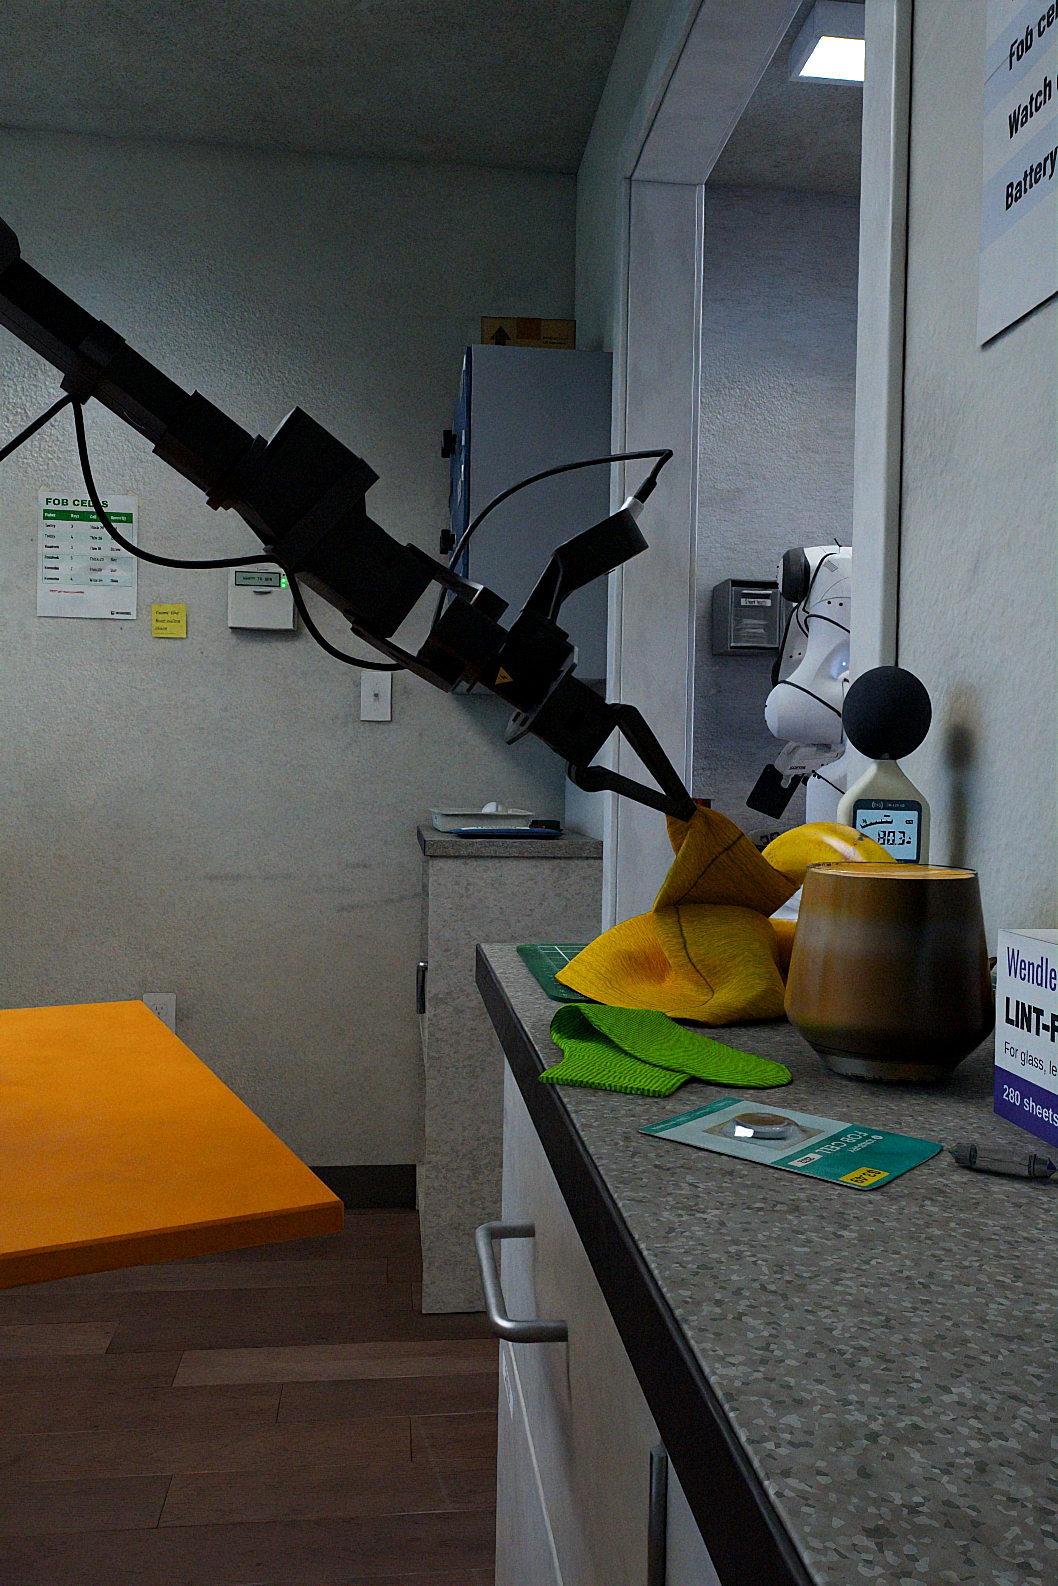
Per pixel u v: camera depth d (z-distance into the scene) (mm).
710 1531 247
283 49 2367
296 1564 1559
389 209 2786
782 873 699
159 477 2735
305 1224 445
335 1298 2341
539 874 2288
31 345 604
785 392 2908
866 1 1049
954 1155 404
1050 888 763
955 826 892
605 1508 476
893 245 991
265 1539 1609
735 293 2888
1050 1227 352
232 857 2770
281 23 2285
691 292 2185
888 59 999
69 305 578
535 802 2853
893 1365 268
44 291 573
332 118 2614
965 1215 361
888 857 696
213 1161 495
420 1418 1914
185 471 635
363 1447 1830
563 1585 580
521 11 2235
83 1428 1869
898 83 989
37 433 2701
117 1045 696
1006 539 825
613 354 2235
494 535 2266
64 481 2710
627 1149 418
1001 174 836
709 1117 455
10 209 2685
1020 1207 368
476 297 2814
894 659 998
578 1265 551
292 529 625
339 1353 2121
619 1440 451
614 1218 355
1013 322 821
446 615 642
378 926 2814
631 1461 429
